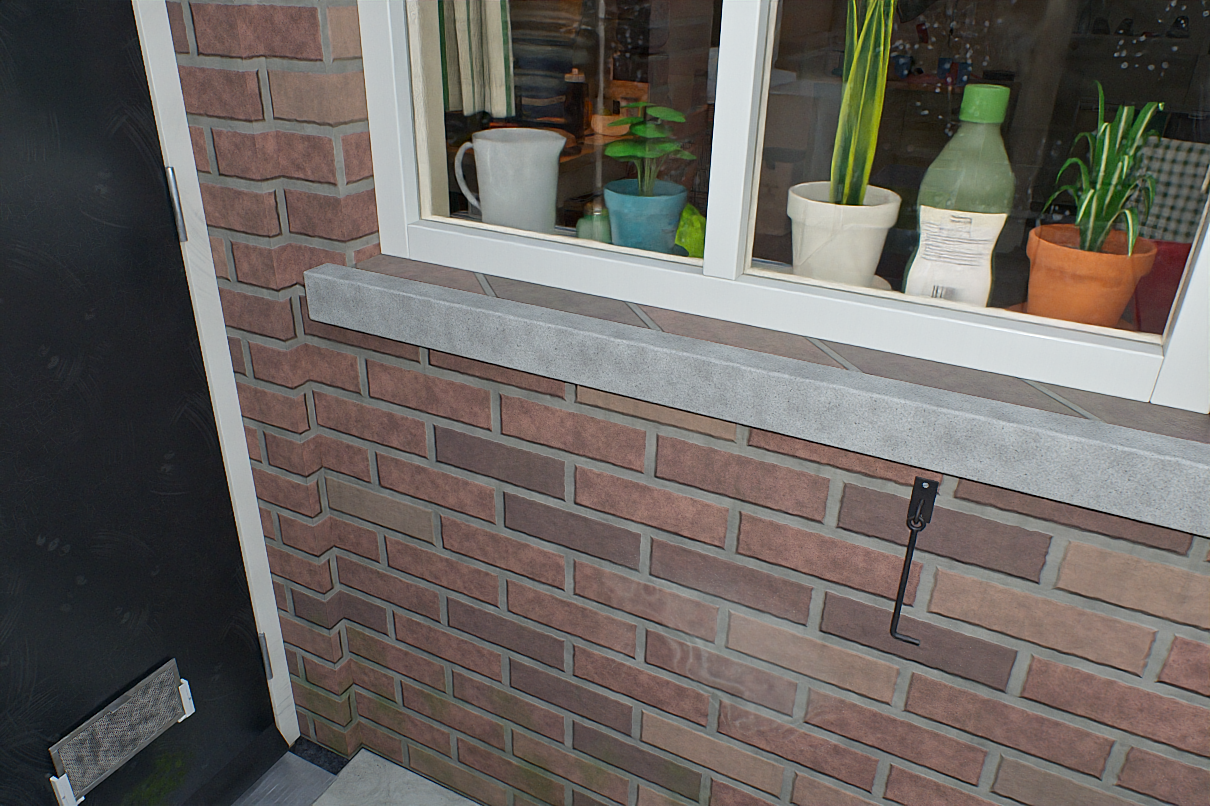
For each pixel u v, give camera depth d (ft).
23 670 3.720
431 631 4.624
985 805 3.433
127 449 3.932
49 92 3.293
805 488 3.247
